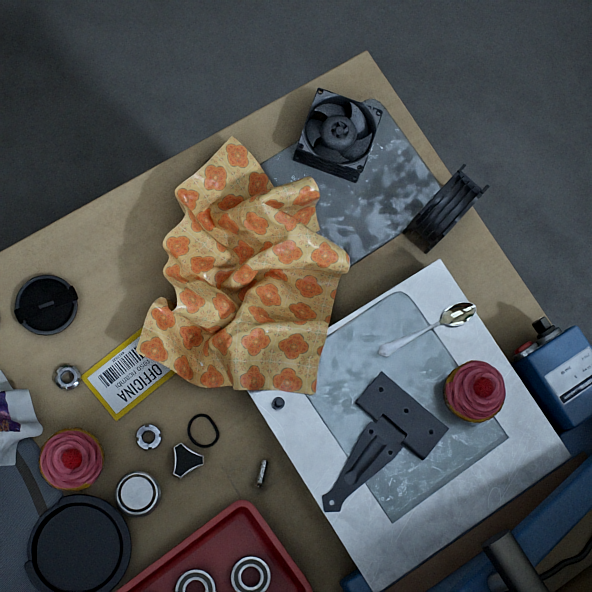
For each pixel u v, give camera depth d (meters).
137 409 1.071
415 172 1.172
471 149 2.130
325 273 1.118
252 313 1.039
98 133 2.035
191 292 1.029
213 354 1.060
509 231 2.099
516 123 2.157
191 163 1.140
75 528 1.033
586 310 2.081
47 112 2.031
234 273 1.082
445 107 2.144
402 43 2.166
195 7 2.124
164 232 1.118
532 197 2.123
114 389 1.071
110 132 2.038
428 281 1.092
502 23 2.207
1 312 1.076
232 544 1.049
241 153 1.120
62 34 2.073
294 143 1.161
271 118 1.165
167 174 1.134
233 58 2.108
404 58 2.158
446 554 1.028
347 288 1.130
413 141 1.181
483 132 2.142
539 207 2.120
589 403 1.057
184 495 1.057
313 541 1.063
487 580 0.827
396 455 1.035
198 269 1.097
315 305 1.103
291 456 1.031
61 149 2.017
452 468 1.048
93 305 1.090
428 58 2.165
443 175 1.176
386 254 1.145
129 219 1.117
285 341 1.036
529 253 2.094
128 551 1.026
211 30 2.116
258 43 2.123
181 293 1.017
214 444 1.073
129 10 2.103
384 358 1.066
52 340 1.076
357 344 1.066
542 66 2.196
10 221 1.972
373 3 2.178
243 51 2.115
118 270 1.102
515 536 0.871
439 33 2.182
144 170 2.029
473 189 1.101
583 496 0.937
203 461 1.048
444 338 1.079
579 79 2.200
